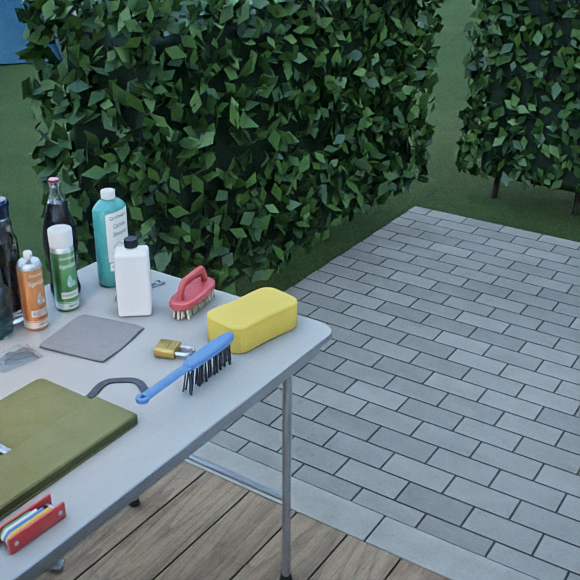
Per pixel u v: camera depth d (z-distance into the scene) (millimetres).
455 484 2450
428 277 3731
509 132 4277
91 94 2610
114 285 1990
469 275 3754
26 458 1370
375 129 3767
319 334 1796
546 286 3659
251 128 3094
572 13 3896
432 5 4013
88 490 1330
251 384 1616
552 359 3098
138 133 2654
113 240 1947
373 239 4120
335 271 3780
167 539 2235
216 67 2770
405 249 4012
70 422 1463
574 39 3986
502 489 2430
